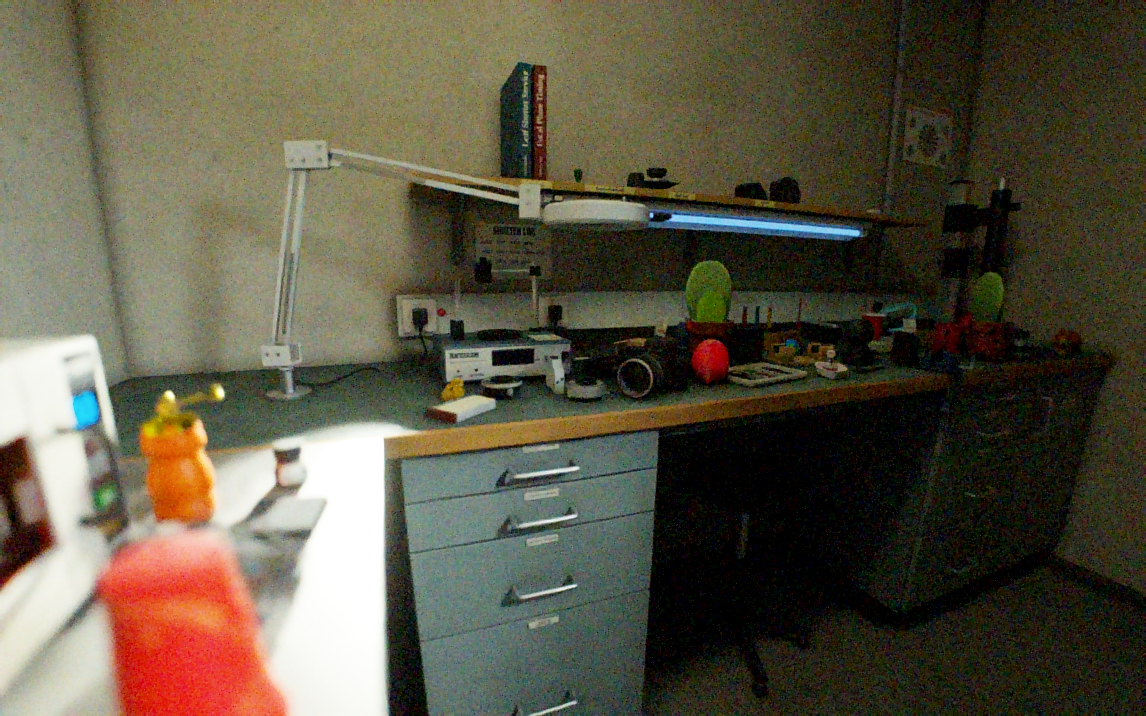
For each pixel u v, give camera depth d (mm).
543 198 1105
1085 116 1541
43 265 785
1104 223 1525
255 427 731
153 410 806
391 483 1336
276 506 463
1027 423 1422
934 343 1511
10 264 710
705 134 1461
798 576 1744
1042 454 1505
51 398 304
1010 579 1677
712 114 1455
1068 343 1541
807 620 1511
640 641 1000
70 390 342
